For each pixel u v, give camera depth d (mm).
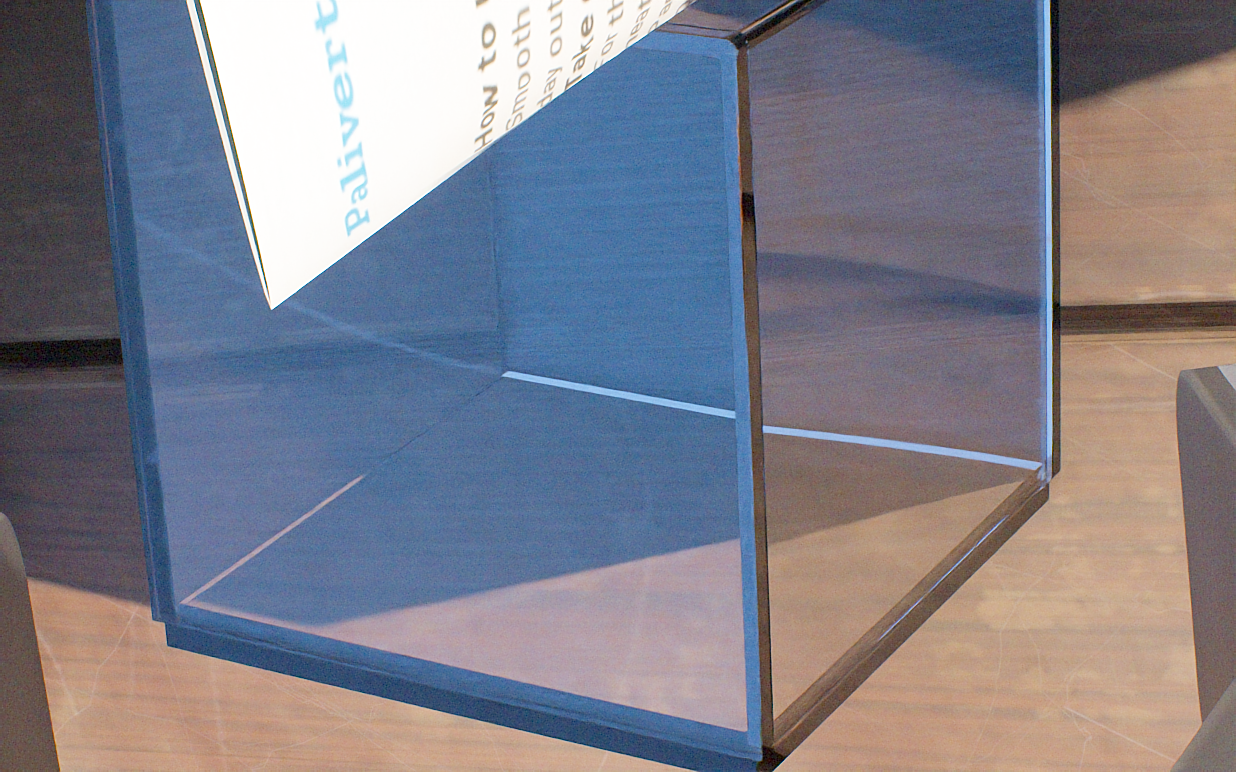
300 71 257
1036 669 435
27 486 510
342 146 261
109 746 522
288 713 501
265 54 254
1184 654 424
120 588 508
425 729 489
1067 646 432
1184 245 404
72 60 476
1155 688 428
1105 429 418
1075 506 424
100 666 516
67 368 499
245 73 253
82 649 517
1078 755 437
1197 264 404
